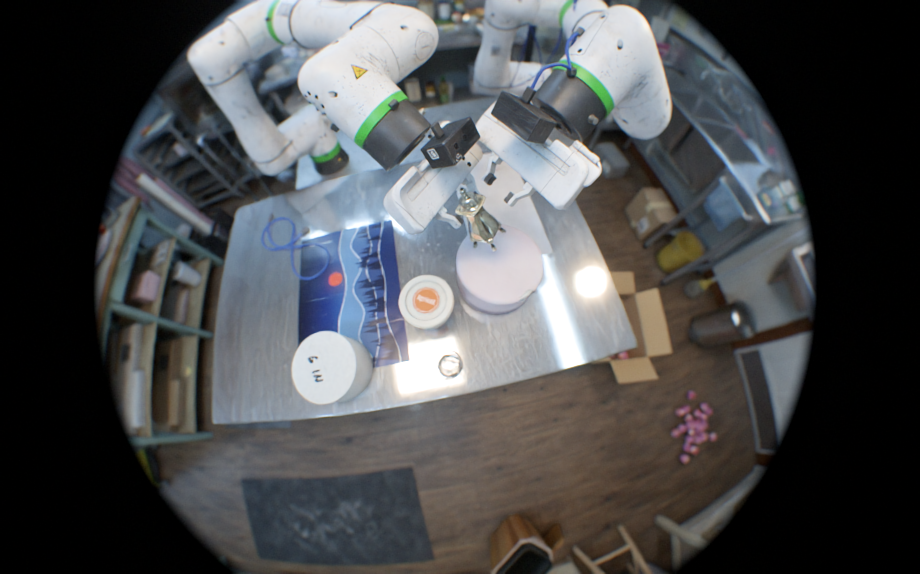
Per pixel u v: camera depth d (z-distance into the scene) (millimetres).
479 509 1128
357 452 1250
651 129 324
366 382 531
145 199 1257
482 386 544
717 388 1267
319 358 475
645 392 1308
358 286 639
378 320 605
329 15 288
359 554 1021
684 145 1095
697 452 1134
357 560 1006
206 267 1541
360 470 1213
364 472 1209
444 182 367
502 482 1179
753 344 1177
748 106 839
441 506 1139
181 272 1319
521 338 580
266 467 1197
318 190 773
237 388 544
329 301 626
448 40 1217
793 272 711
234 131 1836
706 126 989
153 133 1064
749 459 1043
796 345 854
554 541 910
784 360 943
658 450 1173
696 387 1287
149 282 1047
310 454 1239
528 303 611
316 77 247
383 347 580
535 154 328
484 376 552
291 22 309
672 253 1454
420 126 308
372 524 1095
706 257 1138
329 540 1047
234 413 520
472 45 1234
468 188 418
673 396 1283
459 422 1305
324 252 681
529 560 862
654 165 1826
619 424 1254
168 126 1087
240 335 597
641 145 1810
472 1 1382
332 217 727
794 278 724
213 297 1621
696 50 992
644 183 1903
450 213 715
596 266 642
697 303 1494
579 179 303
